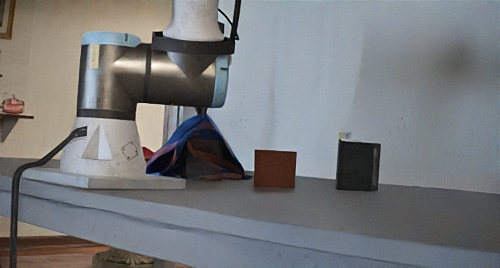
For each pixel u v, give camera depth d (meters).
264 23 1.958
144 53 1.044
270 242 0.713
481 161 1.500
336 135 1.767
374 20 1.706
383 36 1.683
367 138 1.701
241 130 1.985
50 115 4.733
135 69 1.034
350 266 0.658
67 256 4.435
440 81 1.587
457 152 1.549
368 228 0.691
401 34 1.650
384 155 1.665
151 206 0.836
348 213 0.843
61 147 1.010
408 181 1.630
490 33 1.497
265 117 1.938
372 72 1.702
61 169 1.039
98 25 4.988
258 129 1.953
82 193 0.932
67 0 4.785
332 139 1.771
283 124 1.873
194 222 0.786
